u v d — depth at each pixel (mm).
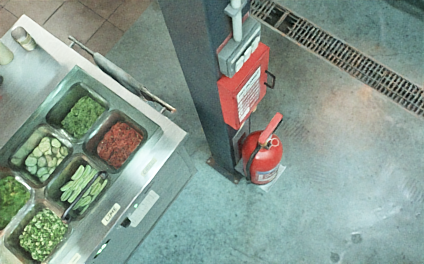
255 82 1151
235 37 931
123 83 1552
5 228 1296
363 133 2208
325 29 2401
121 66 2442
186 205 2176
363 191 2122
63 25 2556
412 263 2006
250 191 2170
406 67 2294
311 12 2440
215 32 861
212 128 1565
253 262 2068
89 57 2477
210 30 836
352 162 2169
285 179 2172
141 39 2482
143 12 2535
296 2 2467
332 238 2069
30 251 1313
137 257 2121
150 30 2495
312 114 2261
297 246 2072
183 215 2163
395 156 2159
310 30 2454
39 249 1296
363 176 2143
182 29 918
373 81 2288
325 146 2205
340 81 2302
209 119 1473
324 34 2394
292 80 2327
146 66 2428
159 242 2133
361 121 2227
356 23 2395
